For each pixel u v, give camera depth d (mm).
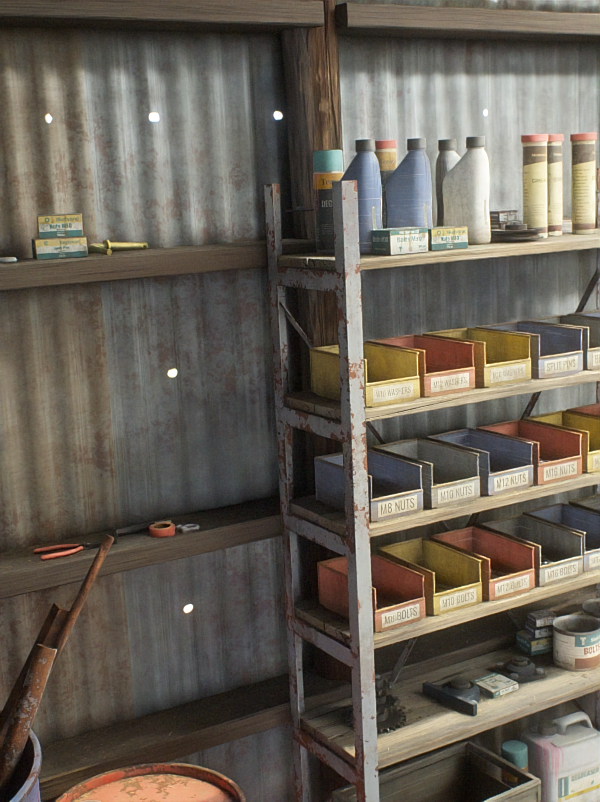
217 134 2517
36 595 2463
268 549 2735
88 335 2436
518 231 2489
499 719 2590
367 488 2299
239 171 2568
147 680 2632
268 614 2767
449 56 2827
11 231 2317
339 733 2547
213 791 2270
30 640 2460
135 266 2302
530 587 2600
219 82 2509
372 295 2799
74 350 2417
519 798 2685
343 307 2222
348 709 2660
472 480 2475
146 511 2554
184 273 2361
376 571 2590
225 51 2517
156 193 2462
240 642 2739
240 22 2348
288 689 2720
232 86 2533
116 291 2460
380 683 2575
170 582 2627
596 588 3115
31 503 2426
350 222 2190
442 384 2399
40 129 2318
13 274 2176
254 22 2364
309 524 2453
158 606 2605
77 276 2242
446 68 2831
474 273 2966
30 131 2317
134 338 2481
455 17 2620
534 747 2869
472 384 2440
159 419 2553
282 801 2865
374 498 2511
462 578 2580
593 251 3152
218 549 2495
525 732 2920
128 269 2295
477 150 2457
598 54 3067
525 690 2714
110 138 2400
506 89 2918
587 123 3088
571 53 3015
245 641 2739
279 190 2616
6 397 2355
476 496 2487
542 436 2723
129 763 2454
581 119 3083
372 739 2397
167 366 2530
